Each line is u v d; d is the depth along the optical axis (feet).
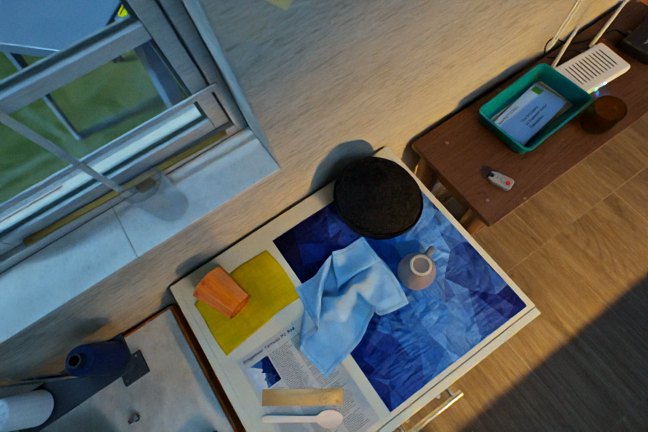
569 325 5.009
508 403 4.727
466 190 3.053
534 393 4.747
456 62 2.645
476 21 2.350
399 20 1.886
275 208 2.812
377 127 2.732
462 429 4.661
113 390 2.809
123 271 2.249
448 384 2.374
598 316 5.023
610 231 5.431
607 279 5.190
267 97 1.763
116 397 2.790
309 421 2.327
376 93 2.332
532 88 3.319
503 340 2.445
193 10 1.420
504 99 3.299
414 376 2.397
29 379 1.940
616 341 4.896
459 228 2.739
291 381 2.442
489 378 4.847
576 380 4.765
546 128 3.194
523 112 3.236
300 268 2.714
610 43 3.488
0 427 2.034
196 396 2.752
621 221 5.473
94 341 2.804
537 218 5.583
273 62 1.607
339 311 2.507
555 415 4.642
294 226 2.837
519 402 4.723
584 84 3.222
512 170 3.088
